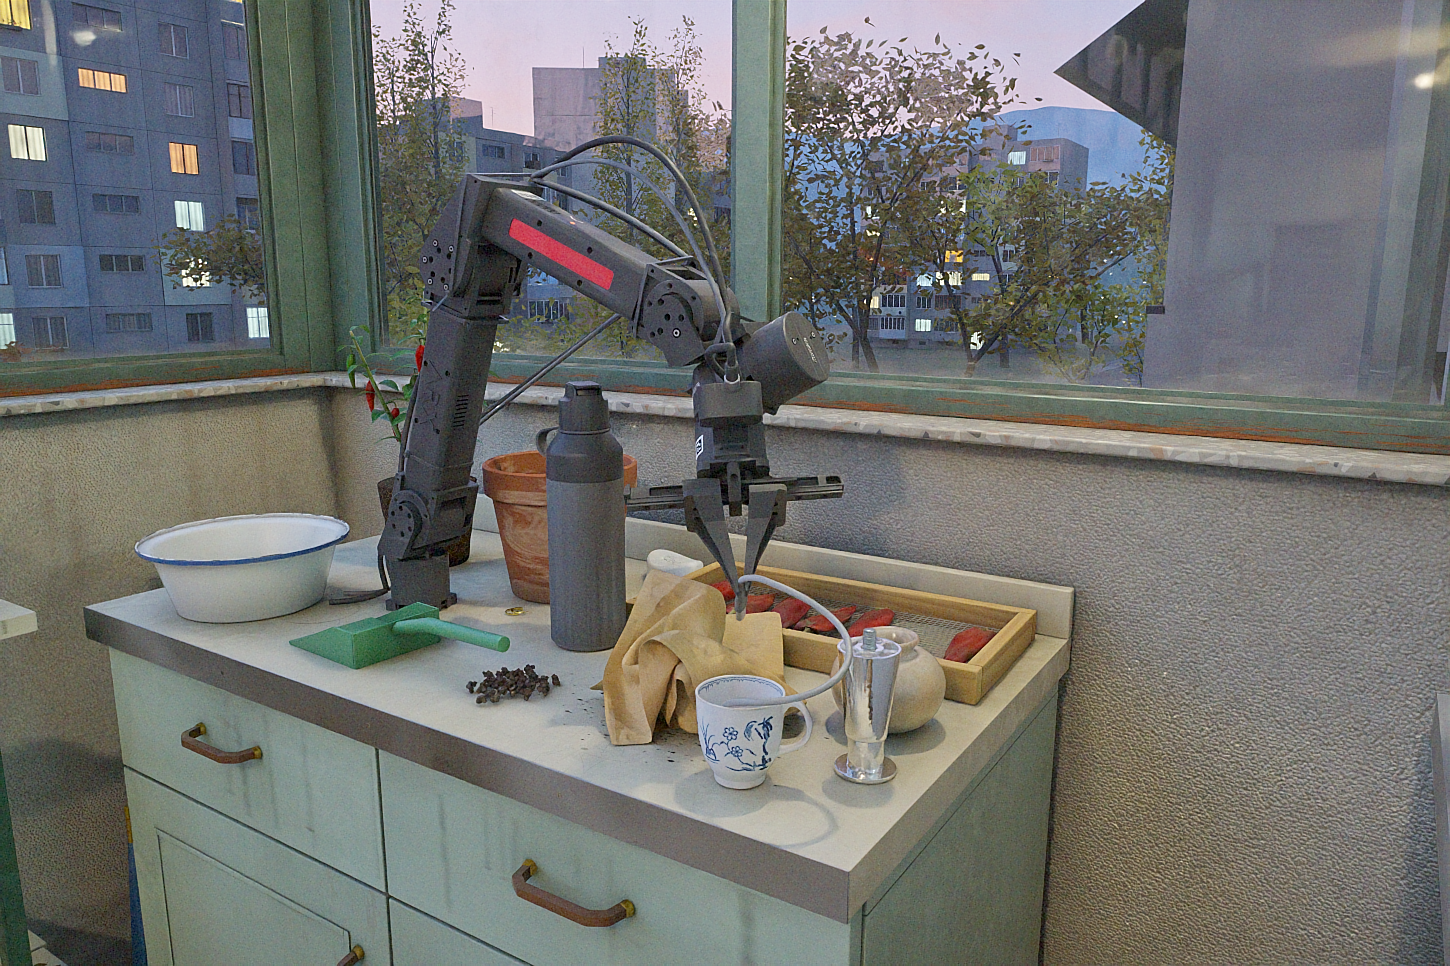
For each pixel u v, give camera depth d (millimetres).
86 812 1368
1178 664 975
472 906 835
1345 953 935
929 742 777
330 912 954
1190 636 965
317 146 1597
